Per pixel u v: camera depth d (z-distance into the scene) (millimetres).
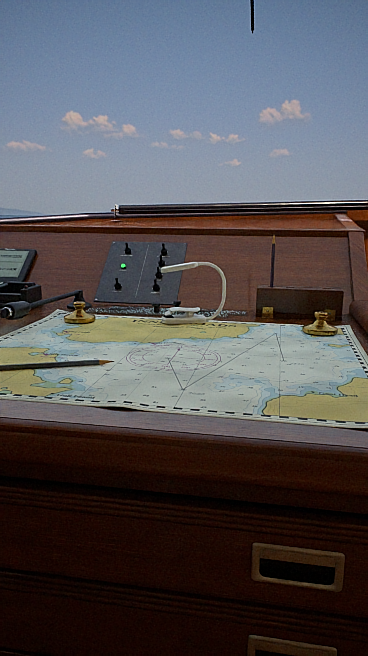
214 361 727
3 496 518
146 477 495
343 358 750
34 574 538
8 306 898
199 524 482
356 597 467
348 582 465
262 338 869
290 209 1499
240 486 479
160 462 473
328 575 480
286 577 478
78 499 505
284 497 483
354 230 1235
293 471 455
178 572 494
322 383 635
